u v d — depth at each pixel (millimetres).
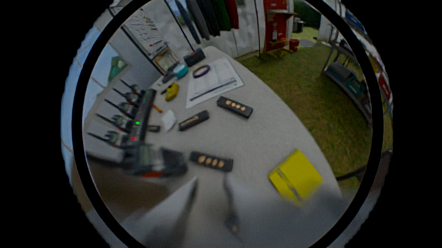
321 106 771
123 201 51
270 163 139
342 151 499
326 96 788
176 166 150
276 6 664
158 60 566
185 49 1143
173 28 791
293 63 1206
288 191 105
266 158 145
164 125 273
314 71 996
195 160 169
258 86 222
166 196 141
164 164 126
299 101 895
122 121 227
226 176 80
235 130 187
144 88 689
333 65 685
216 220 117
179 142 219
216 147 183
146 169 89
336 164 487
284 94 981
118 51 345
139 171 80
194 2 408
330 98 757
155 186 140
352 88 514
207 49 527
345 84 609
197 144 200
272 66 1299
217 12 656
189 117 248
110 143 157
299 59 1217
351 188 285
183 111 269
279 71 1202
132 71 547
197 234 107
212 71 329
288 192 104
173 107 301
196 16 569
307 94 895
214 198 138
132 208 56
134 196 74
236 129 187
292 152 134
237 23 742
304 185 99
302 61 1174
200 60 444
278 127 162
